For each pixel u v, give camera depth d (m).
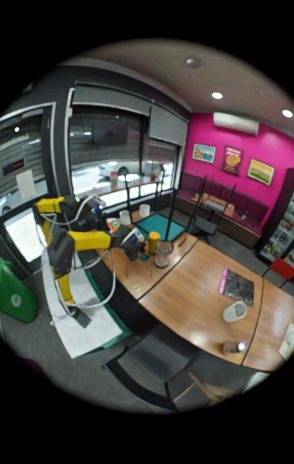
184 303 0.486
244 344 0.177
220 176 2.203
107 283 1.215
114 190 1.302
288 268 0.543
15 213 0.615
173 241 0.867
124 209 1.986
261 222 1.821
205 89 0.769
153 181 1.789
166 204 2.981
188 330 0.363
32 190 0.734
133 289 0.538
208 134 1.884
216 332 0.332
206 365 0.426
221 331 0.331
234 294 0.499
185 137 2.141
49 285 0.442
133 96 0.877
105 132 1.080
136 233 0.599
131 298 1.105
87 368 0.317
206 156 2.200
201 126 1.872
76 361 0.340
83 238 0.326
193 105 1.485
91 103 0.634
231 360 0.173
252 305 0.407
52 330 0.514
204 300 0.495
